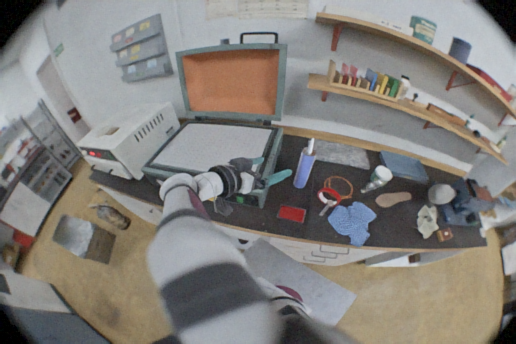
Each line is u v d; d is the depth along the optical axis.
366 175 0.763
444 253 0.736
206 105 0.818
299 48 0.558
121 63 0.641
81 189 1.770
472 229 0.470
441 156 0.746
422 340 0.484
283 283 0.511
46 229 1.227
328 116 0.836
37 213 1.140
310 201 0.676
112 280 1.031
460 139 0.579
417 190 0.688
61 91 1.399
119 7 0.316
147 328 0.779
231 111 0.785
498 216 0.588
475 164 0.629
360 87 0.513
